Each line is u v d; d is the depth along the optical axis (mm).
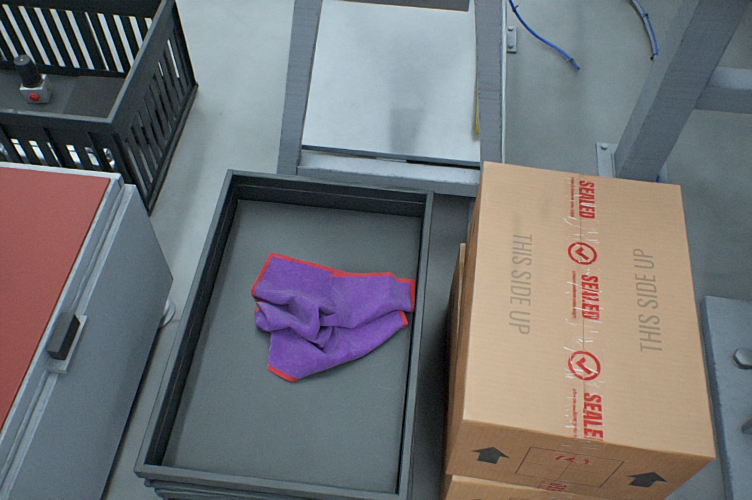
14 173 1033
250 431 962
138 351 1172
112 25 1549
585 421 816
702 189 1536
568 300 904
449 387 1127
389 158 1378
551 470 893
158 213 1474
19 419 844
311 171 1368
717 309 1329
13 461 843
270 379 1006
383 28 1581
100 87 1594
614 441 802
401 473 872
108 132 1253
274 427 966
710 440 802
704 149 1604
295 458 942
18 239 966
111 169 1354
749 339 1293
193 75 1639
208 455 942
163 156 1521
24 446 854
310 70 1162
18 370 856
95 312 994
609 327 885
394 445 954
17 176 1030
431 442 1203
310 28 1092
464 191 1365
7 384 845
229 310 1070
